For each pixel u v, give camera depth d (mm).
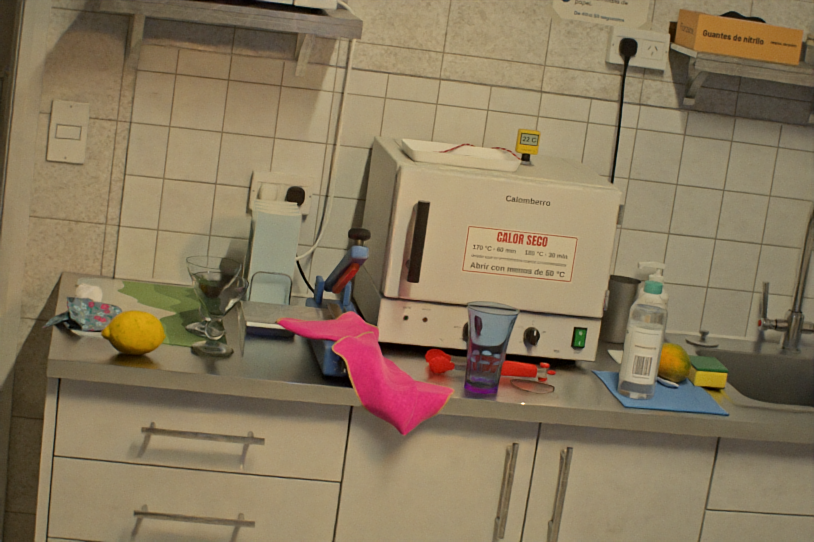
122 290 3326
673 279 3602
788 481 3111
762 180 3586
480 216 3128
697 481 3083
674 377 3183
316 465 2969
